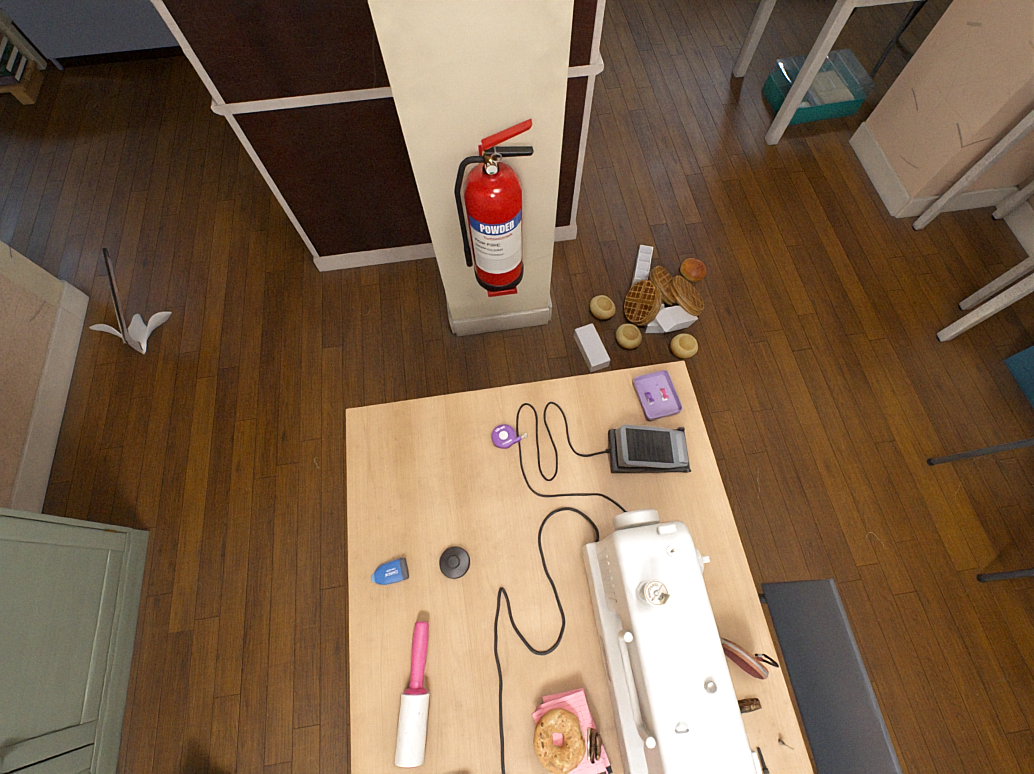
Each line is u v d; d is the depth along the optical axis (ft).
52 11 7.767
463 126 3.692
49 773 4.058
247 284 6.842
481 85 3.419
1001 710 4.854
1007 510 5.605
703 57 8.660
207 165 7.711
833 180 7.540
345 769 4.690
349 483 3.317
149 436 5.988
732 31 8.935
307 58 4.306
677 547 2.247
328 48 4.257
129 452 5.911
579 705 2.700
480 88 3.438
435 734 2.764
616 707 2.613
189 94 8.343
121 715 4.831
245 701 4.909
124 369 6.340
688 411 3.508
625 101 8.235
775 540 5.488
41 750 4.020
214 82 4.371
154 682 4.976
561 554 3.134
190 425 6.041
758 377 6.261
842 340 6.463
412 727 2.646
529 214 4.667
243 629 5.161
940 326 6.539
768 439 5.942
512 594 3.044
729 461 5.839
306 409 6.116
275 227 7.229
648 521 2.385
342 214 6.021
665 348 6.428
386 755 2.727
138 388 6.236
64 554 4.494
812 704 2.910
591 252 7.031
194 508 5.650
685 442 3.315
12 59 7.908
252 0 3.851
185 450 5.918
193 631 5.155
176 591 5.307
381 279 6.865
